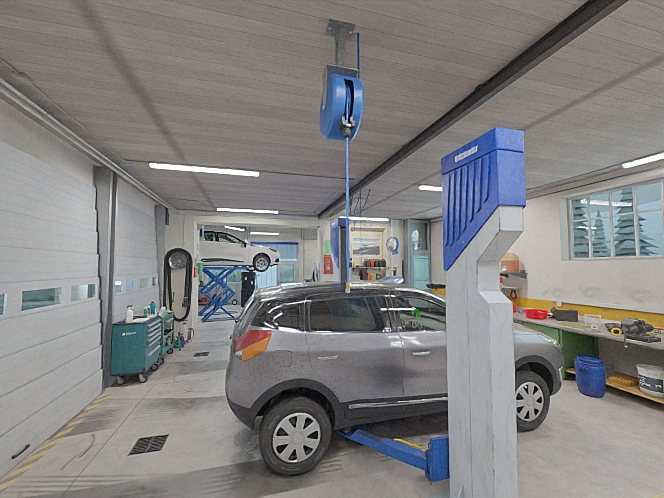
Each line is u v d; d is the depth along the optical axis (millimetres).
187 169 4368
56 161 3426
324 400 2924
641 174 4370
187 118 3018
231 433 3127
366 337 2731
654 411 3602
